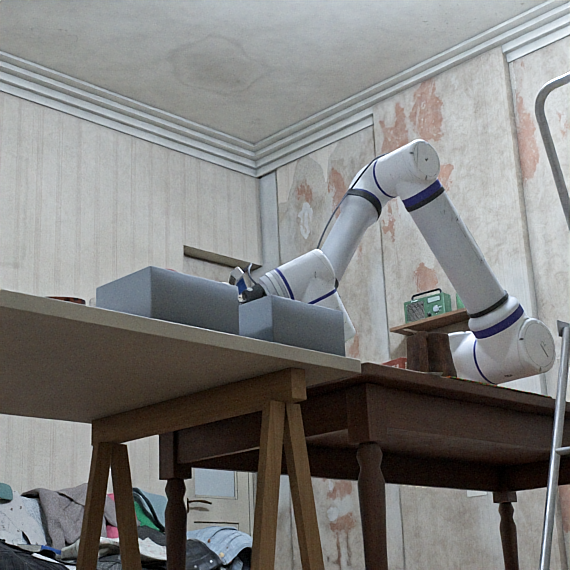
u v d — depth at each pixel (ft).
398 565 17.231
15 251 17.109
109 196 18.773
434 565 16.508
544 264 16.254
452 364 8.631
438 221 9.483
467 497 16.294
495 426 8.201
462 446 10.277
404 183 9.448
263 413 6.643
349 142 19.831
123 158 19.220
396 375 7.168
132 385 6.985
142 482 17.779
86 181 18.488
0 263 16.856
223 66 18.014
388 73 18.487
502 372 9.782
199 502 19.058
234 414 7.061
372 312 18.641
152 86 18.588
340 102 19.446
